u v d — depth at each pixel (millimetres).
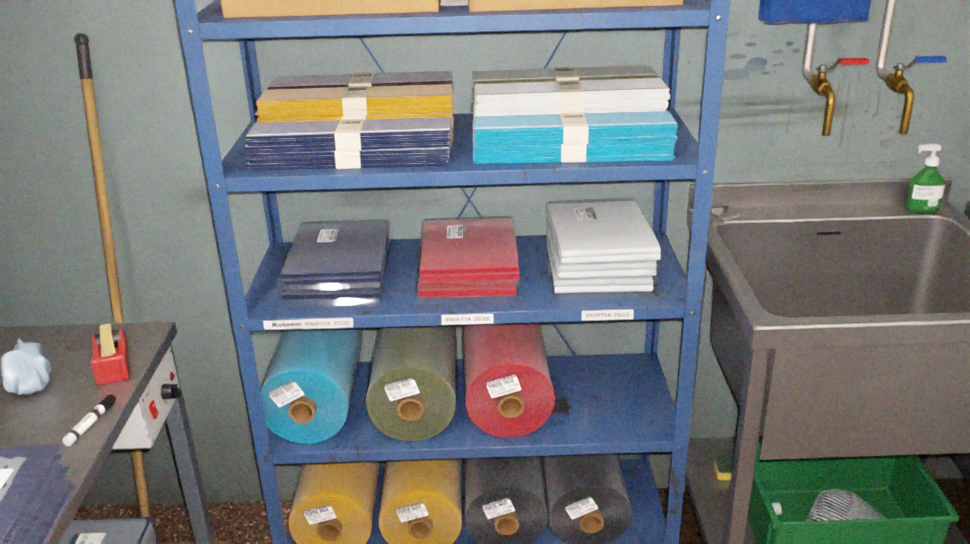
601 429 2140
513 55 2068
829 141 2181
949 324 1724
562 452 2100
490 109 1866
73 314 2351
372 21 1638
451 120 1880
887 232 2182
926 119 2161
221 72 2070
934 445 1866
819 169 2214
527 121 1812
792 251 2198
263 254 2284
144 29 2021
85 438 1542
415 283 2047
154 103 2099
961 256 2107
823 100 2133
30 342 1692
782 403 1807
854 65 2096
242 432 2537
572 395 2266
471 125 2034
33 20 2006
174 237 2257
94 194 2199
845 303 2262
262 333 2391
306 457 2089
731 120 2151
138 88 2082
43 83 2071
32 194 2195
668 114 1834
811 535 2023
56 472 1372
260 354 2421
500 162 1810
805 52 2038
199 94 1688
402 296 1994
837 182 2214
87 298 2330
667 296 1968
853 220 2167
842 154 2197
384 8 1665
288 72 2073
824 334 1728
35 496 1304
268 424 2086
